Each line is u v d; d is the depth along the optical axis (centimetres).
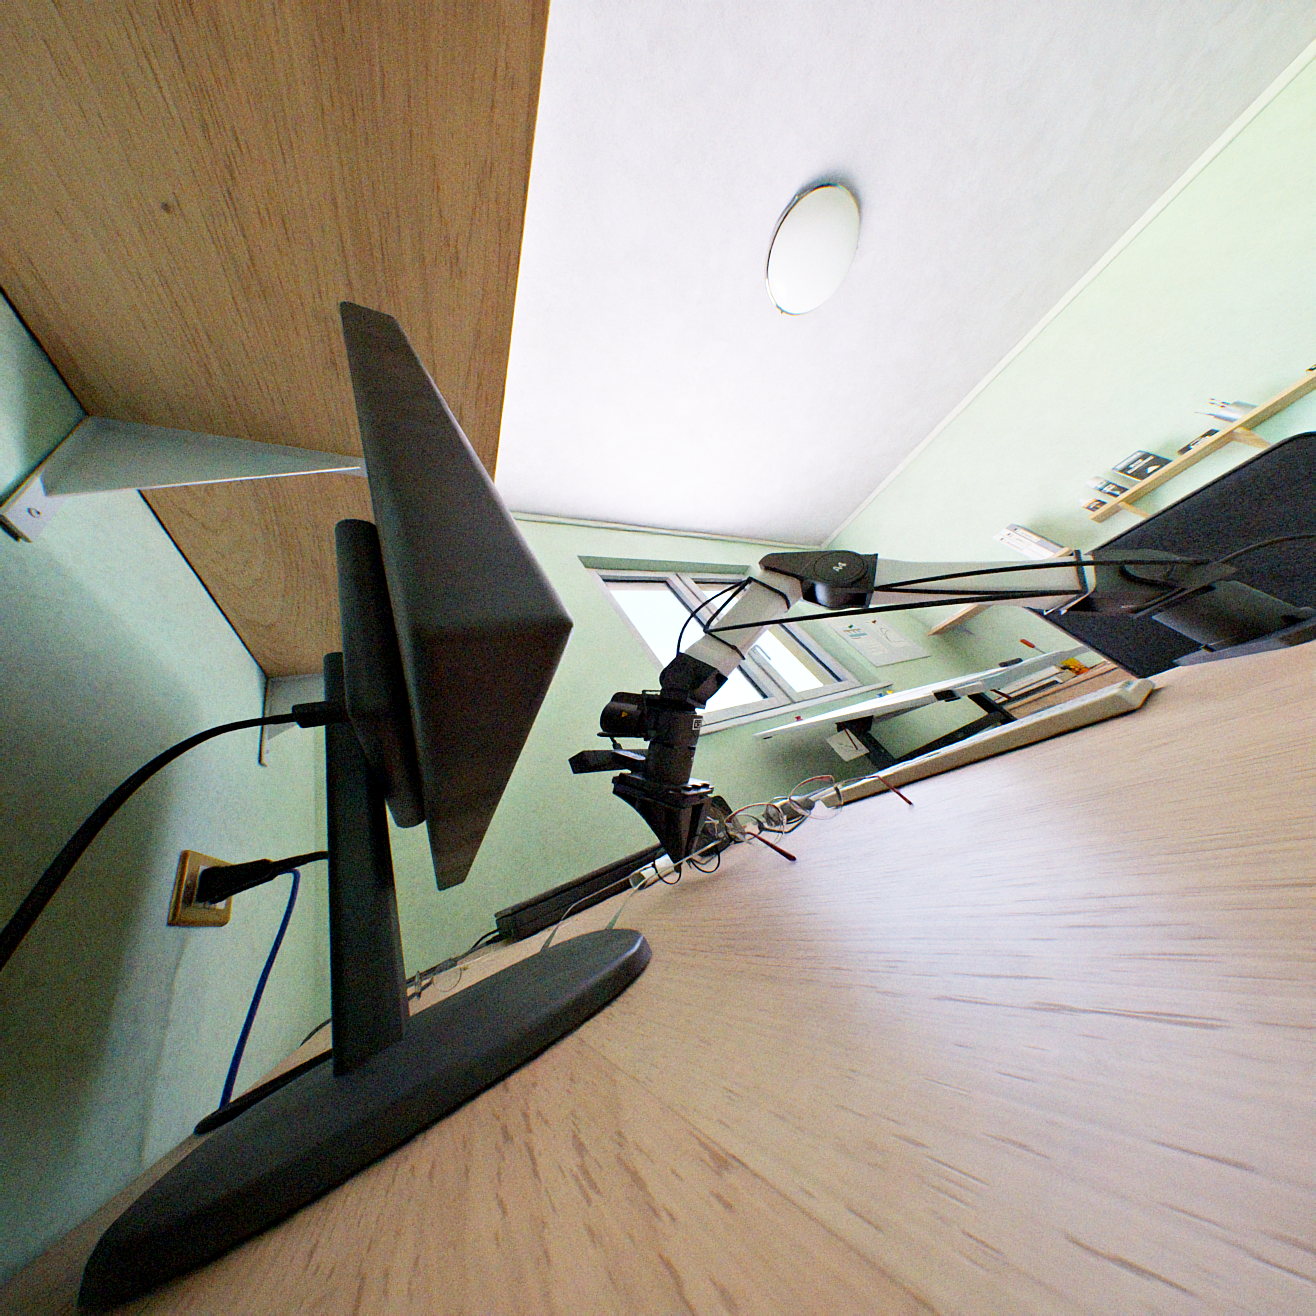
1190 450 172.5
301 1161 10.4
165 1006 29.1
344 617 19.9
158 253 26.2
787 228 136.7
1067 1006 6.3
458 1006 18.1
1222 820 9.8
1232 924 6.6
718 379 178.9
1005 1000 7.0
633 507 226.6
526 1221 6.7
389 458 9.2
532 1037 13.3
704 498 241.6
